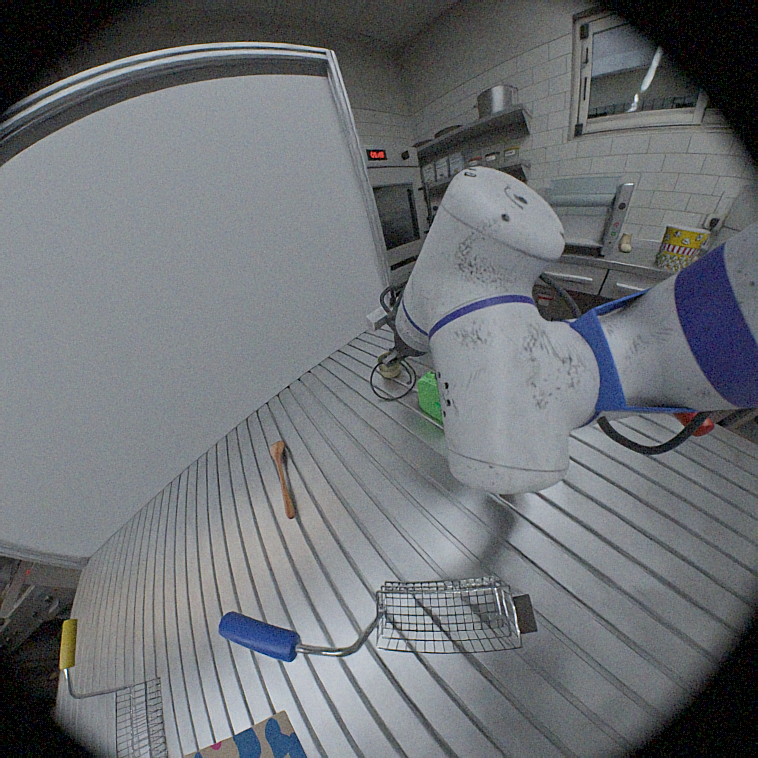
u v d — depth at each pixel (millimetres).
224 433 561
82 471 280
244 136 233
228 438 549
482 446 107
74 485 267
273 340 540
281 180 332
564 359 87
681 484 113
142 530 367
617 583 101
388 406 441
